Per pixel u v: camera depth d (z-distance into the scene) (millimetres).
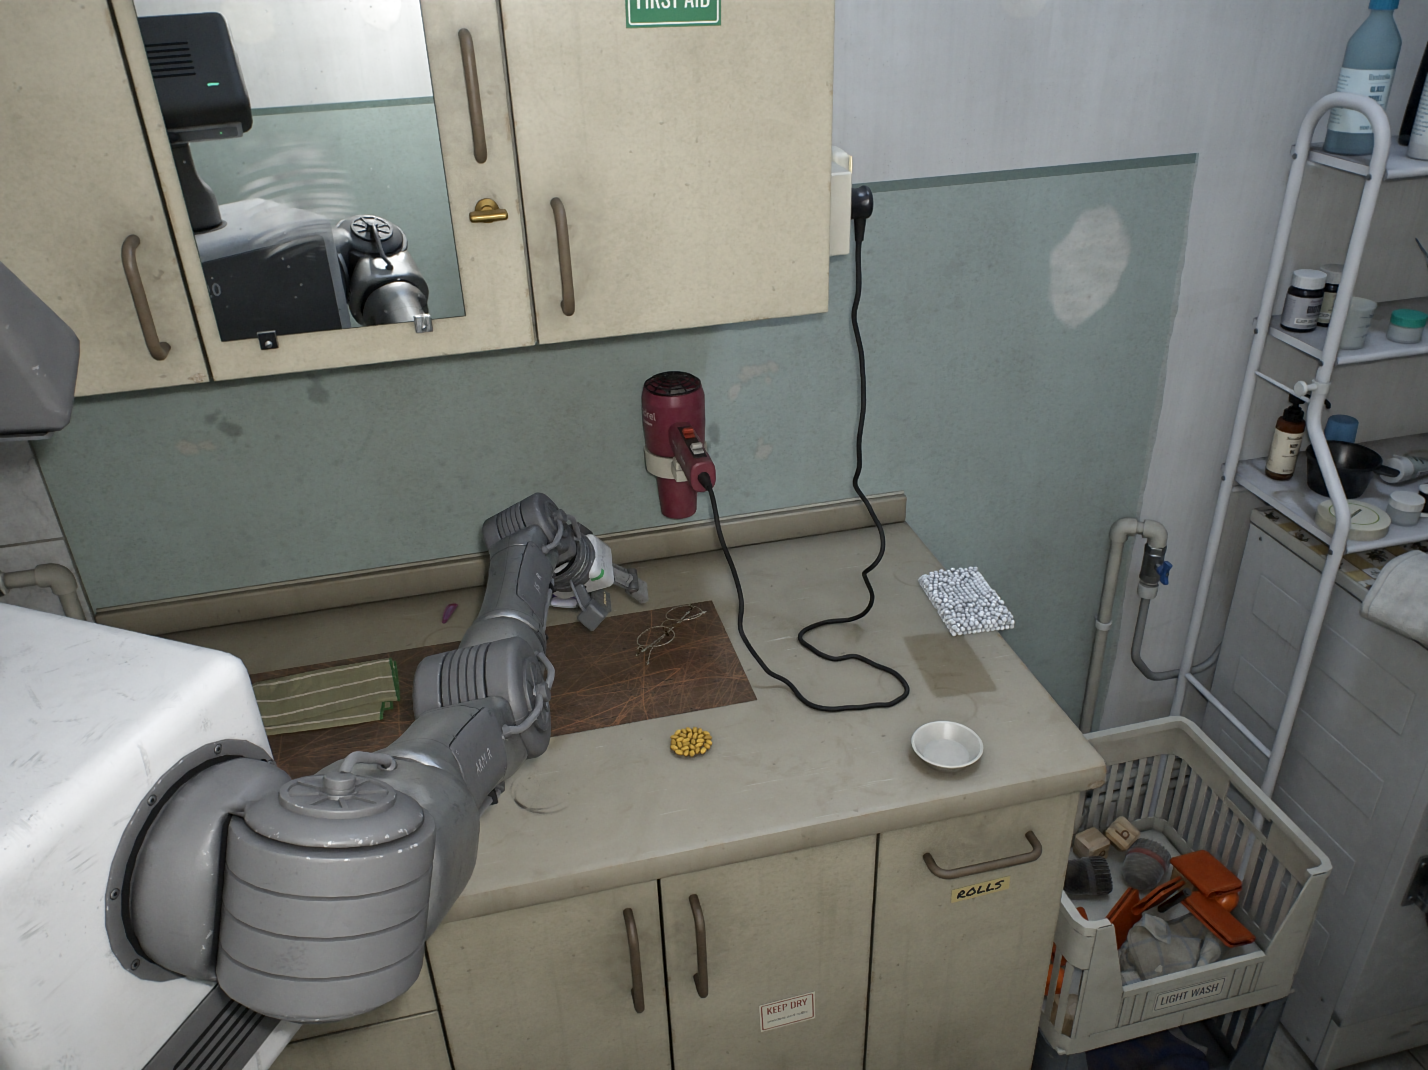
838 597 1570
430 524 1574
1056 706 1349
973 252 1573
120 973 556
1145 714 2118
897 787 1236
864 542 1699
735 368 1571
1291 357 1795
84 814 521
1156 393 1765
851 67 1411
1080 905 1846
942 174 1508
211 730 591
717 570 1643
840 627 1506
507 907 1143
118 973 555
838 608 1546
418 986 1194
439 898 597
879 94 1436
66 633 629
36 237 944
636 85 1000
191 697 580
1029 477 1785
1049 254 1603
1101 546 1890
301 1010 529
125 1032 565
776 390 1603
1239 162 1606
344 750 1317
